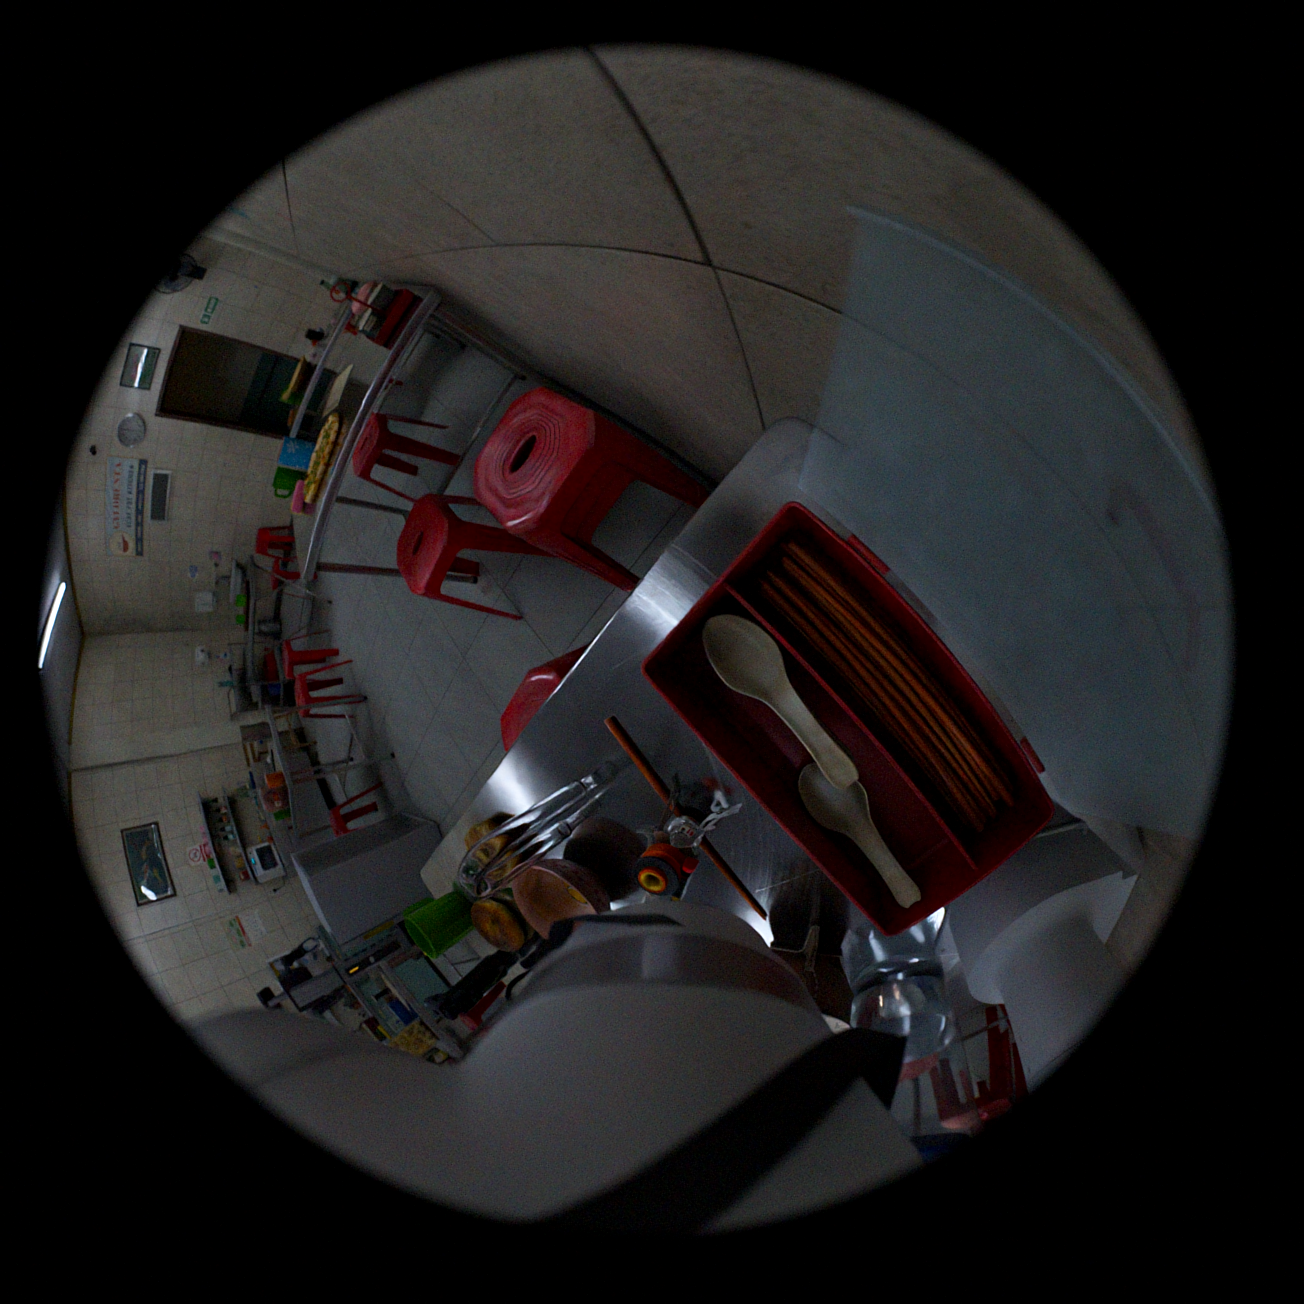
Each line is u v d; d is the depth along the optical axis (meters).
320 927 1.753
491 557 1.407
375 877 1.302
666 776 0.289
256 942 1.319
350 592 2.161
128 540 1.217
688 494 0.818
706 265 0.142
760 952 0.058
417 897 1.461
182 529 1.851
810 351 0.163
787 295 0.128
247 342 1.335
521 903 0.312
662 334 0.278
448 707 1.595
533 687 0.742
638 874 0.219
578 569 1.214
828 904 0.228
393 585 1.813
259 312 1.214
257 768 2.260
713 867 0.273
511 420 0.613
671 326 0.250
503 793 0.381
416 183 0.114
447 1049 0.833
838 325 0.124
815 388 0.199
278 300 1.278
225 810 1.853
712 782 0.272
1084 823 0.120
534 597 1.307
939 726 0.175
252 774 2.221
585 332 0.404
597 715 0.316
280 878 1.969
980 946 0.116
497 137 0.062
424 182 0.113
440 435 1.597
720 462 0.657
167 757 1.573
